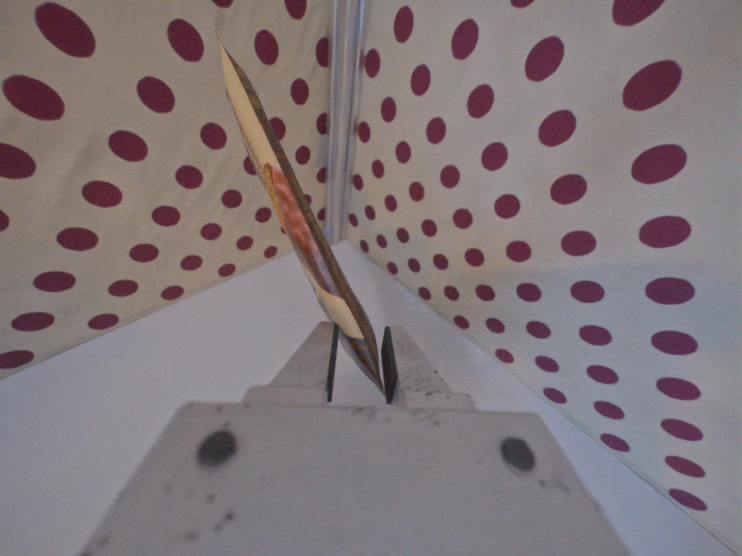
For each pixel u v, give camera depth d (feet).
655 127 0.515
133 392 0.817
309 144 1.054
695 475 0.761
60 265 0.721
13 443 0.691
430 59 0.749
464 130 0.773
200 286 1.100
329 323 0.371
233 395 0.857
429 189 0.955
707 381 0.641
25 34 0.477
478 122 0.736
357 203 1.290
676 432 0.744
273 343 1.005
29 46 0.487
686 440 0.735
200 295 1.101
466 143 0.786
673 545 0.769
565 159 0.637
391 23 0.779
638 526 0.788
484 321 1.061
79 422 0.744
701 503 0.785
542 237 0.757
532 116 0.644
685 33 0.444
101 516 0.627
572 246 0.713
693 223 0.538
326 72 0.922
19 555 0.569
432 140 0.859
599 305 0.733
